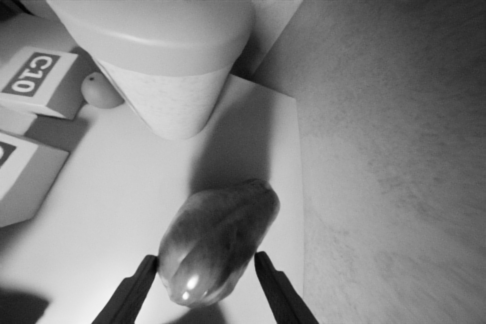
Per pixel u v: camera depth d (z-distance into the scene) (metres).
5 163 0.091
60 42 0.183
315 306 0.148
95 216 0.133
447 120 0.091
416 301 0.083
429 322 0.079
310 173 0.231
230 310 0.138
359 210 0.145
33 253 0.102
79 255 0.115
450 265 0.076
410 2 0.125
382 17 0.156
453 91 0.090
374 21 0.167
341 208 0.166
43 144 0.121
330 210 0.179
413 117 0.115
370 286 0.108
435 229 0.084
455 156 0.083
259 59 0.615
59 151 0.129
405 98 0.124
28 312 0.091
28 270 0.098
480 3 0.089
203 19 0.051
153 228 0.148
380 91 0.151
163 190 0.166
